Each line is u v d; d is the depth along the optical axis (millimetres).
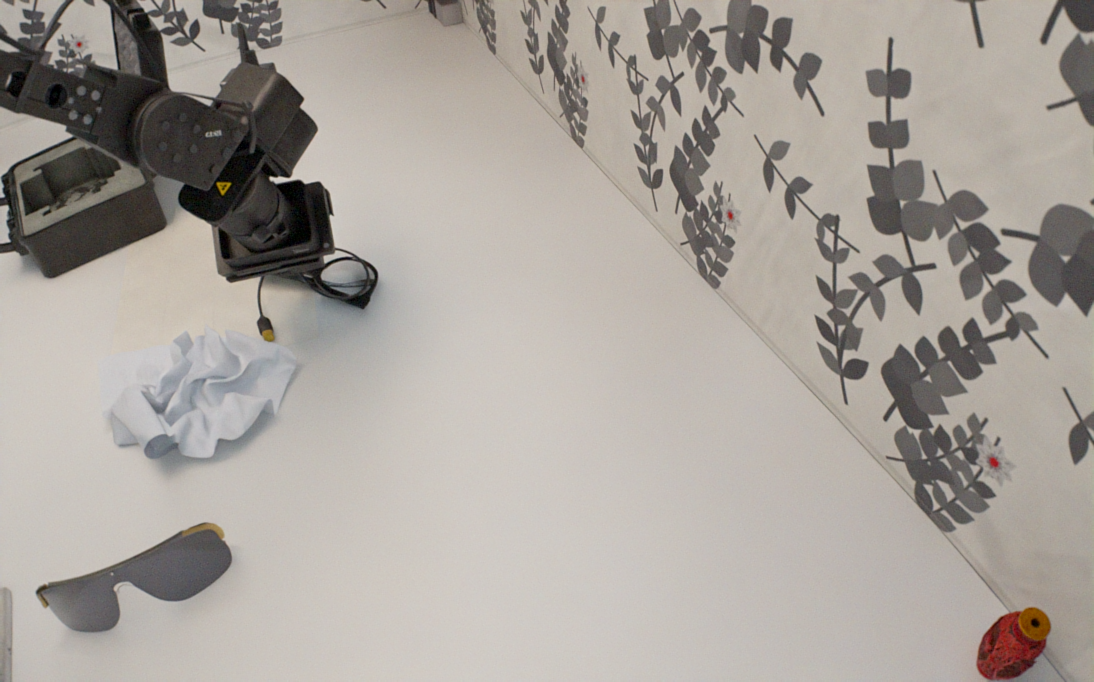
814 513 573
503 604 530
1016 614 447
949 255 466
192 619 530
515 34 1049
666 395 661
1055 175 373
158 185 939
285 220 617
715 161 681
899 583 529
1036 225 397
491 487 600
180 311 765
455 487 601
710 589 533
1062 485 432
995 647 445
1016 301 428
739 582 536
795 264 620
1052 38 344
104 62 1111
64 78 412
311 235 631
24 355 730
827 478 595
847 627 509
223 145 517
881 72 467
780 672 490
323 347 721
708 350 698
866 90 485
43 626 522
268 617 530
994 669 452
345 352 715
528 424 644
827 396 640
